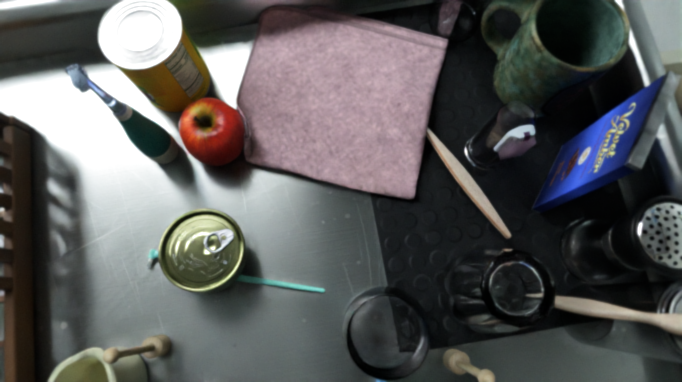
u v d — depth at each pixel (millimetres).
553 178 468
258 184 500
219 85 526
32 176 505
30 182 500
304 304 471
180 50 435
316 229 488
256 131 509
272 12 521
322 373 456
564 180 433
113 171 505
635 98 372
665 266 355
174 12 434
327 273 478
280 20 529
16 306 447
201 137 450
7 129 485
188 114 455
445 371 455
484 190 493
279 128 506
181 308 472
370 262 480
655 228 358
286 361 459
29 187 497
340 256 482
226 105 467
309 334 465
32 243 488
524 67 439
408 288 471
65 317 471
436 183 495
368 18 536
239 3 503
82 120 519
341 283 475
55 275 481
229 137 456
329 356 460
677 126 436
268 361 459
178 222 452
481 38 533
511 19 538
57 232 491
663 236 356
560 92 440
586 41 467
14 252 457
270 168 504
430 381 454
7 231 454
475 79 521
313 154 499
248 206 495
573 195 409
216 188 499
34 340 466
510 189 493
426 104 488
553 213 487
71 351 464
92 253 485
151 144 450
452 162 482
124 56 424
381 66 517
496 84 503
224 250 445
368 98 506
